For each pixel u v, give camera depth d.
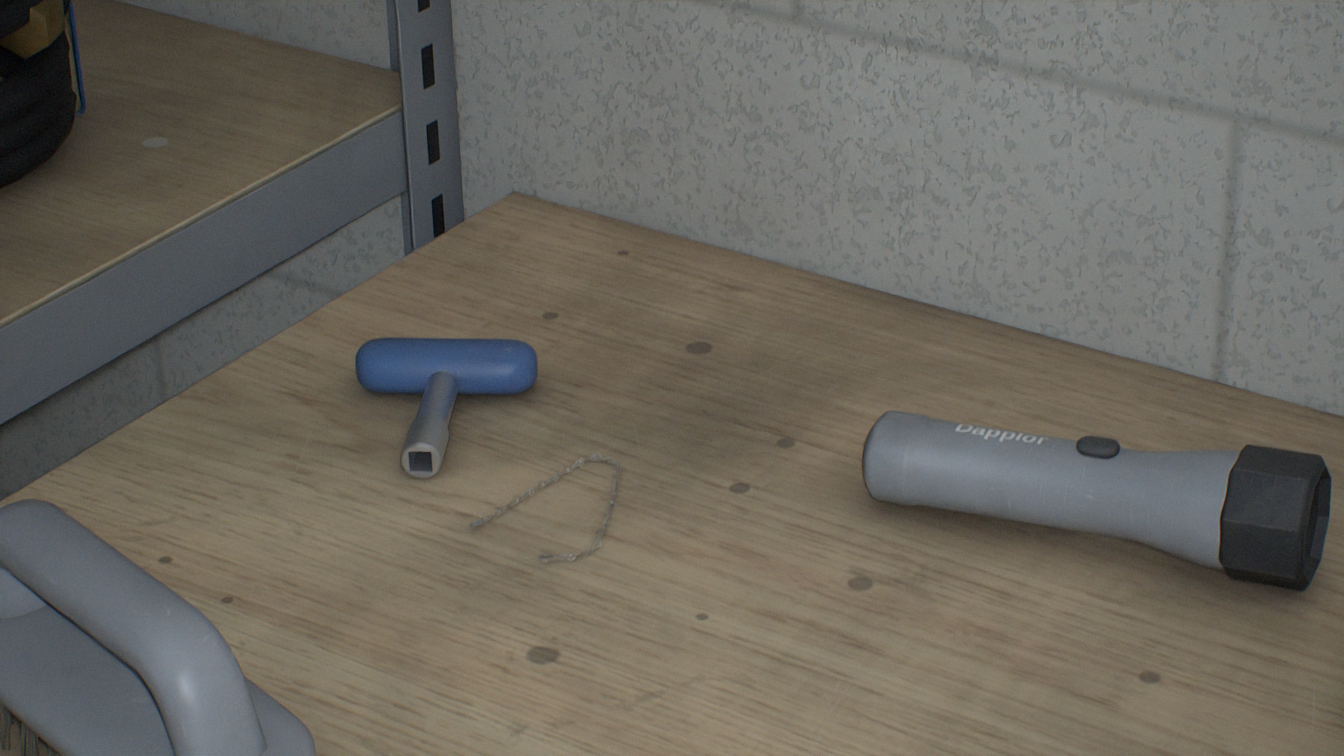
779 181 1.288
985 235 1.237
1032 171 1.210
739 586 1.068
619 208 1.348
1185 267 1.187
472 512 1.118
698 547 1.092
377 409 1.191
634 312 1.262
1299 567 1.036
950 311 1.256
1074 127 1.189
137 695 0.948
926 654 1.026
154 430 1.180
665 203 1.331
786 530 1.101
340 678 1.022
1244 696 0.999
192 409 1.195
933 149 1.234
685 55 1.289
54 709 0.944
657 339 1.239
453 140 1.380
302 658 1.033
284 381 1.214
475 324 1.256
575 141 1.346
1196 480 1.049
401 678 1.021
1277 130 1.137
